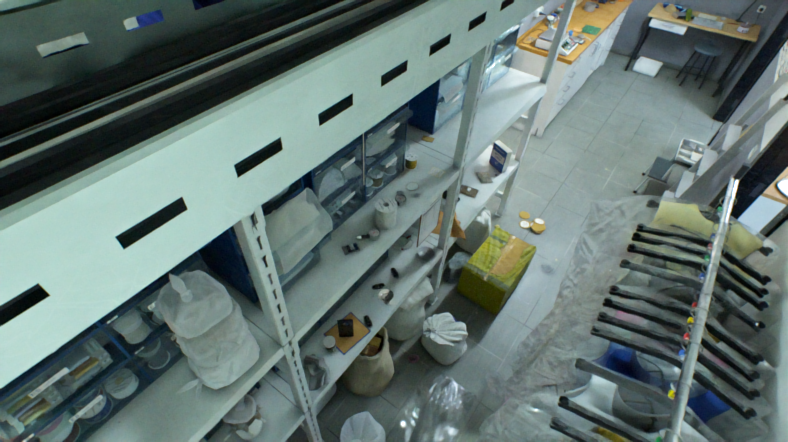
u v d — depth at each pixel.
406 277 2.504
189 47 0.286
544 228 3.668
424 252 2.622
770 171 2.446
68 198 0.124
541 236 3.639
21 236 0.118
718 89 5.376
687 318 1.261
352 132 0.229
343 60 0.196
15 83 0.233
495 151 3.183
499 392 2.686
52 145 0.204
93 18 0.248
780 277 1.505
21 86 0.235
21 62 0.231
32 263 0.124
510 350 2.889
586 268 3.415
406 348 2.867
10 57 0.226
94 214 0.132
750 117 3.288
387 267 2.550
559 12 4.598
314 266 1.700
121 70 0.258
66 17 0.237
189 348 1.141
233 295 1.591
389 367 2.564
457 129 2.420
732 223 1.526
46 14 0.230
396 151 2.078
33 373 0.999
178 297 1.080
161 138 0.141
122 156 0.133
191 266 1.383
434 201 2.241
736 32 4.992
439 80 2.125
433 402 2.625
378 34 0.209
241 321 1.242
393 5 0.341
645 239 1.503
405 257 2.609
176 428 1.263
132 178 0.137
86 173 0.127
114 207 0.137
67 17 0.238
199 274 1.136
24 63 0.232
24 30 0.225
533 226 3.671
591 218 3.818
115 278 0.149
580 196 4.020
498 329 2.997
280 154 0.190
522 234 3.646
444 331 2.698
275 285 1.233
